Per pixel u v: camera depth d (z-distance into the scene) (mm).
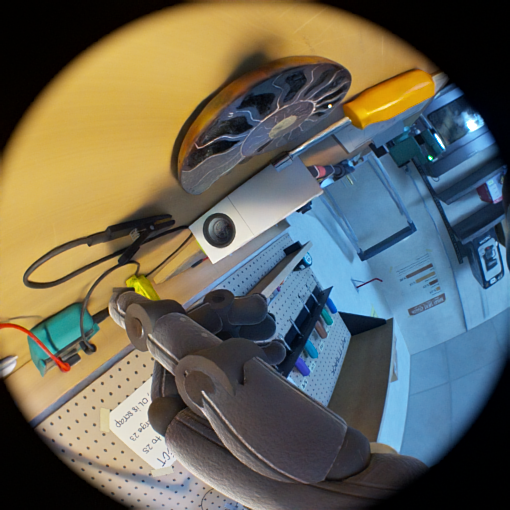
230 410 57
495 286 1407
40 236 80
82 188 80
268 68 63
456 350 1632
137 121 68
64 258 119
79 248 125
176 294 571
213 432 60
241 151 117
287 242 1079
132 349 465
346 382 868
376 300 1815
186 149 86
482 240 1119
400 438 1254
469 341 1564
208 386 62
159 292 540
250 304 118
